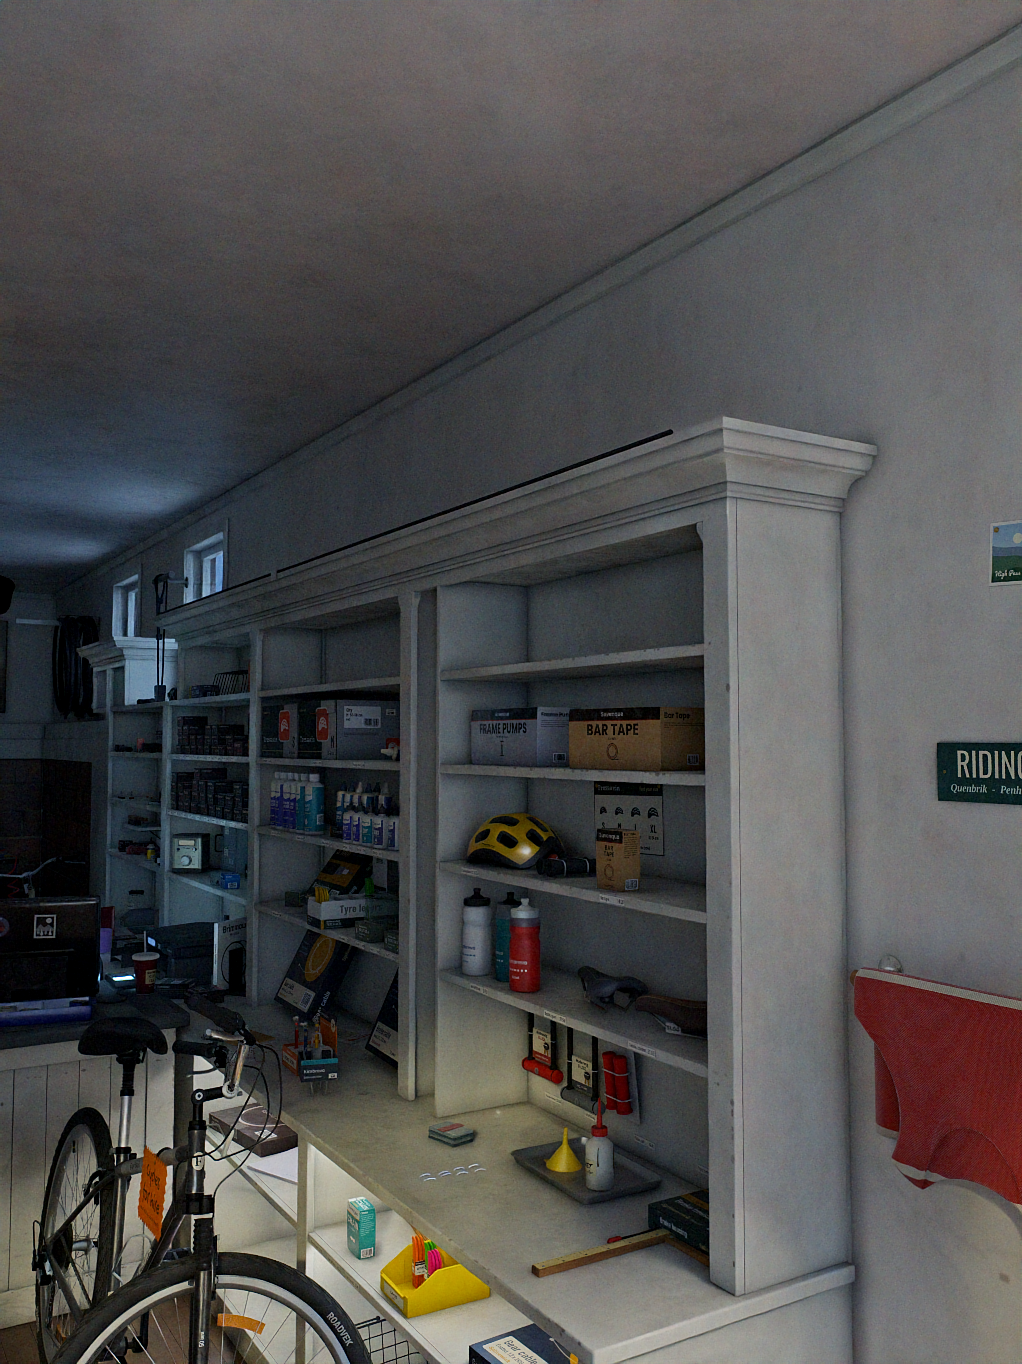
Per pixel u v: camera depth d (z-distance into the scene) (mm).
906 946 2061
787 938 2100
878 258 2164
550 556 2570
